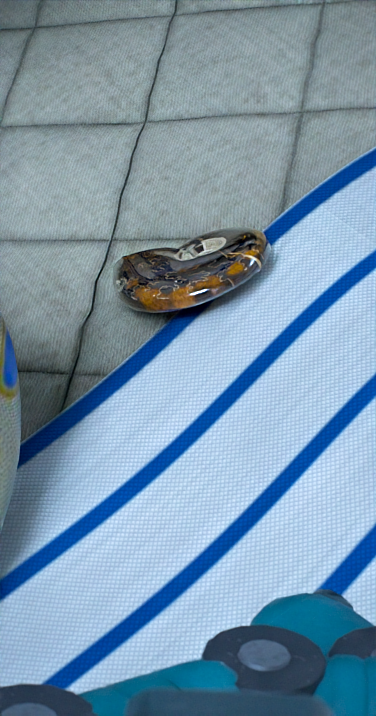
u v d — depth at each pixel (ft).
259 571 1.161
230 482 1.219
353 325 1.280
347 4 1.570
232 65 1.552
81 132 1.566
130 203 1.480
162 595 1.173
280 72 1.531
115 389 1.308
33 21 1.711
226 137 1.493
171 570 1.185
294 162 1.447
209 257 1.321
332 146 1.443
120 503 1.236
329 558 1.150
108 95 1.584
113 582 1.193
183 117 1.540
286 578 1.151
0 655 1.182
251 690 0.640
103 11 1.681
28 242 1.493
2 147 1.591
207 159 1.479
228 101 1.529
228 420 1.256
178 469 1.240
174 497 1.225
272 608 0.772
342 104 1.480
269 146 1.472
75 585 1.202
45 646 1.176
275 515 1.188
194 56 1.582
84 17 1.687
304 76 1.519
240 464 1.227
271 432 1.237
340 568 1.142
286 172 1.443
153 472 1.245
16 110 1.619
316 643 0.742
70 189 1.511
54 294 1.430
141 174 1.501
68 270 1.446
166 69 1.586
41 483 1.269
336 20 1.561
